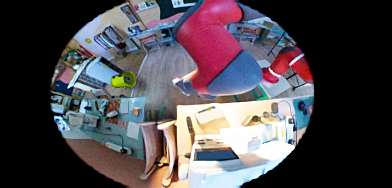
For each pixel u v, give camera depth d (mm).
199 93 204
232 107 408
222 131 318
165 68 1638
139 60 2010
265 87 441
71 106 1543
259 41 1602
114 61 2482
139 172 267
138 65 1905
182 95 1309
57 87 1101
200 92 189
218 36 74
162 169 343
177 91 1355
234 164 101
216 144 216
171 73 1545
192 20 70
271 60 1252
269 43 1435
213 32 73
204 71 118
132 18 1113
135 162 384
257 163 83
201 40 84
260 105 371
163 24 1406
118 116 542
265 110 351
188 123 382
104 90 723
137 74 1748
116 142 448
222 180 77
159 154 499
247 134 263
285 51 192
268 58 1291
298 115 251
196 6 53
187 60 1626
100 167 191
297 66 164
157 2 781
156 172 298
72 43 1091
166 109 1259
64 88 1392
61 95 1267
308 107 228
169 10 1076
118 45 1808
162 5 895
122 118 527
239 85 90
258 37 1429
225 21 77
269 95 412
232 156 126
